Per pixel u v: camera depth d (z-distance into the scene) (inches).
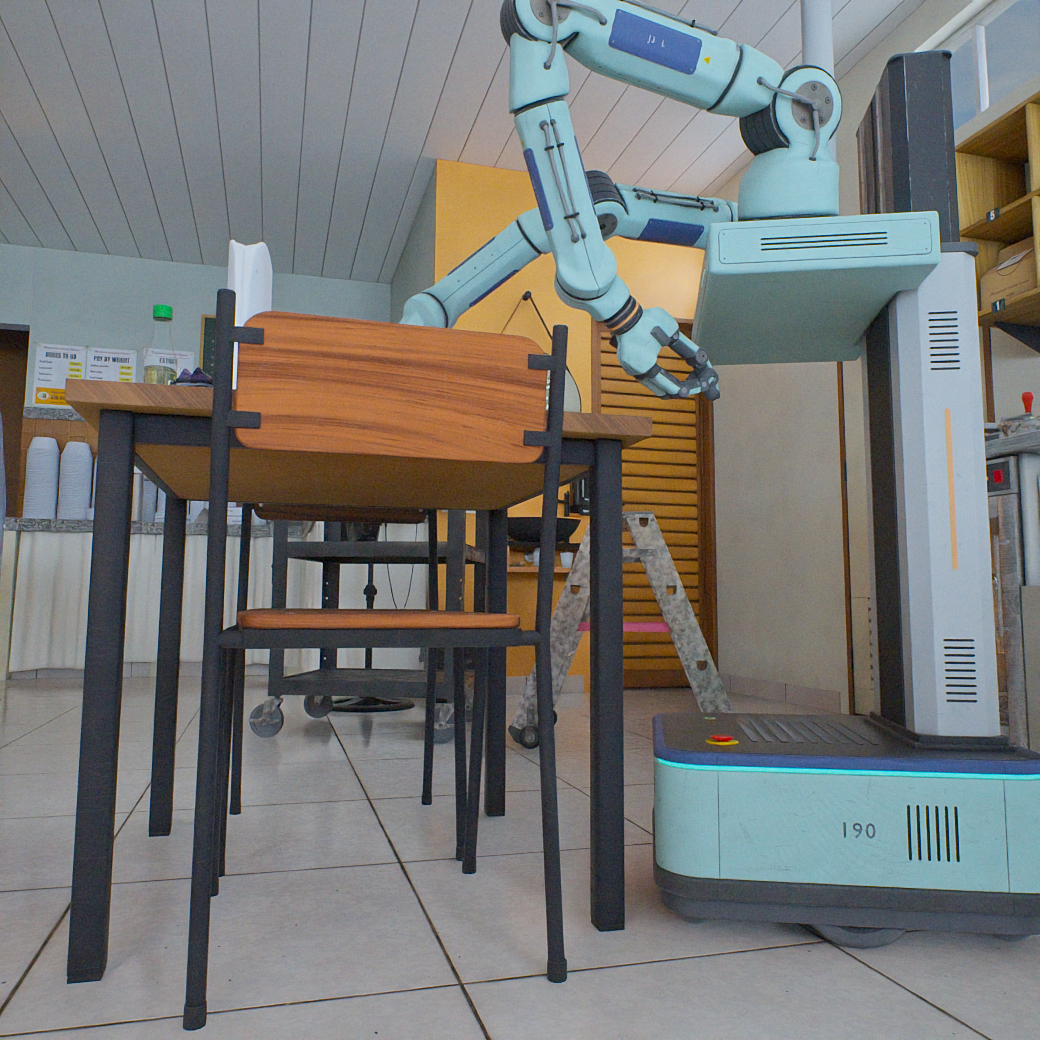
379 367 42.91
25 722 129.80
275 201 202.54
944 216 53.26
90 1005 39.28
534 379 45.29
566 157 47.50
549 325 185.72
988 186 112.49
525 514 179.74
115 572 43.90
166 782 68.18
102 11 137.39
